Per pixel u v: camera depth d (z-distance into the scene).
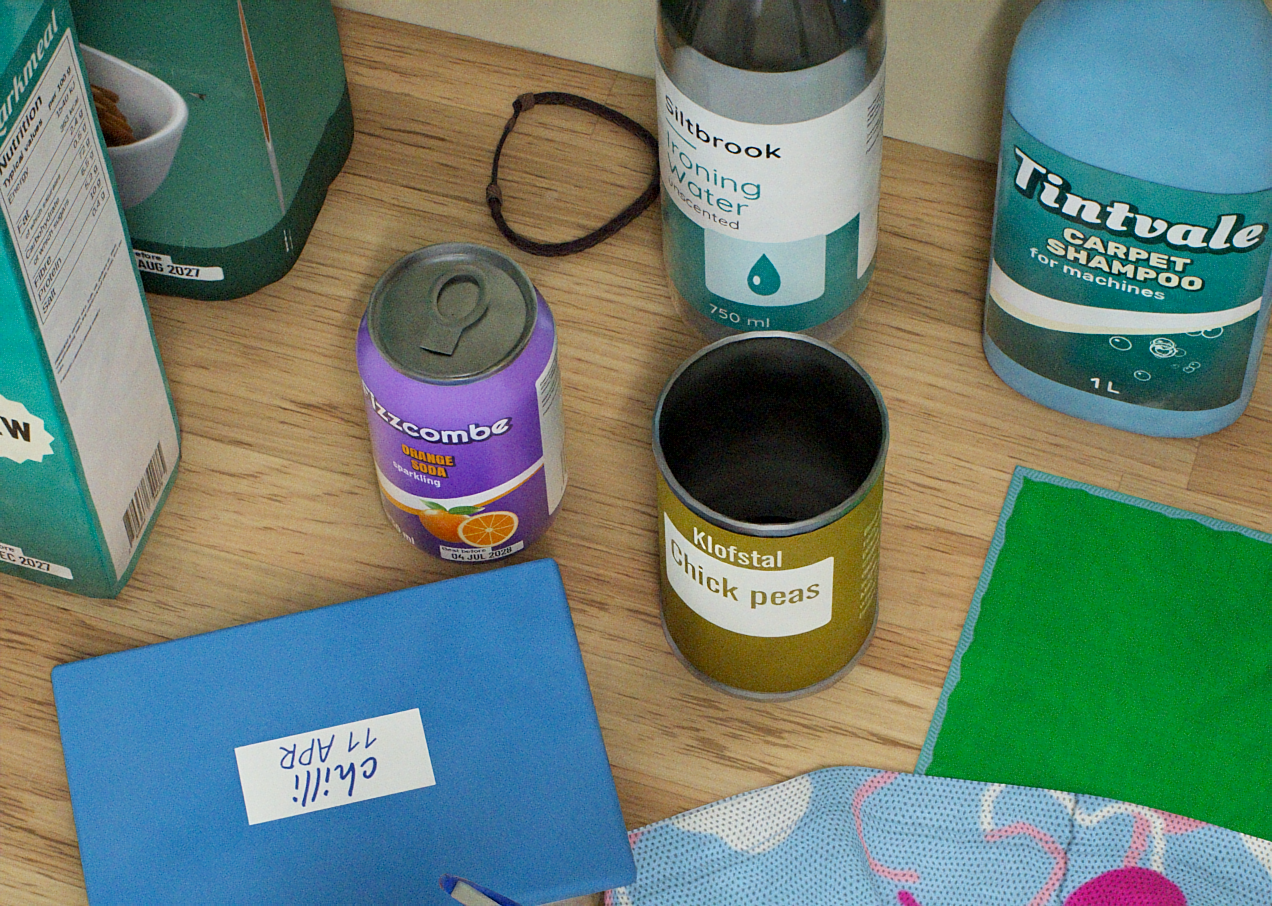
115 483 1.100
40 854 1.095
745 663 1.090
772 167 1.069
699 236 1.118
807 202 1.088
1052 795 1.085
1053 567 1.128
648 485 1.152
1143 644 1.112
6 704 1.123
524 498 1.101
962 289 1.186
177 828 1.035
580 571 1.137
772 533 1.014
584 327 1.185
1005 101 1.044
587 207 1.211
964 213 1.202
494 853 1.026
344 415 1.172
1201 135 1.002
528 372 1.051
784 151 1.061
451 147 1.227
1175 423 1.138
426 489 1.089
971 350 1.173
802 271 1.122
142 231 1.158
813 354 1.047
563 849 1.026
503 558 1.128
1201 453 1.148
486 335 1.049
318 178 1.191
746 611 1.060
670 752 1.102
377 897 1.021
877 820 1.082
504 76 1.242
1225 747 1.092
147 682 1.061
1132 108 1.003
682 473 1.088
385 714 1.051
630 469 1.156
